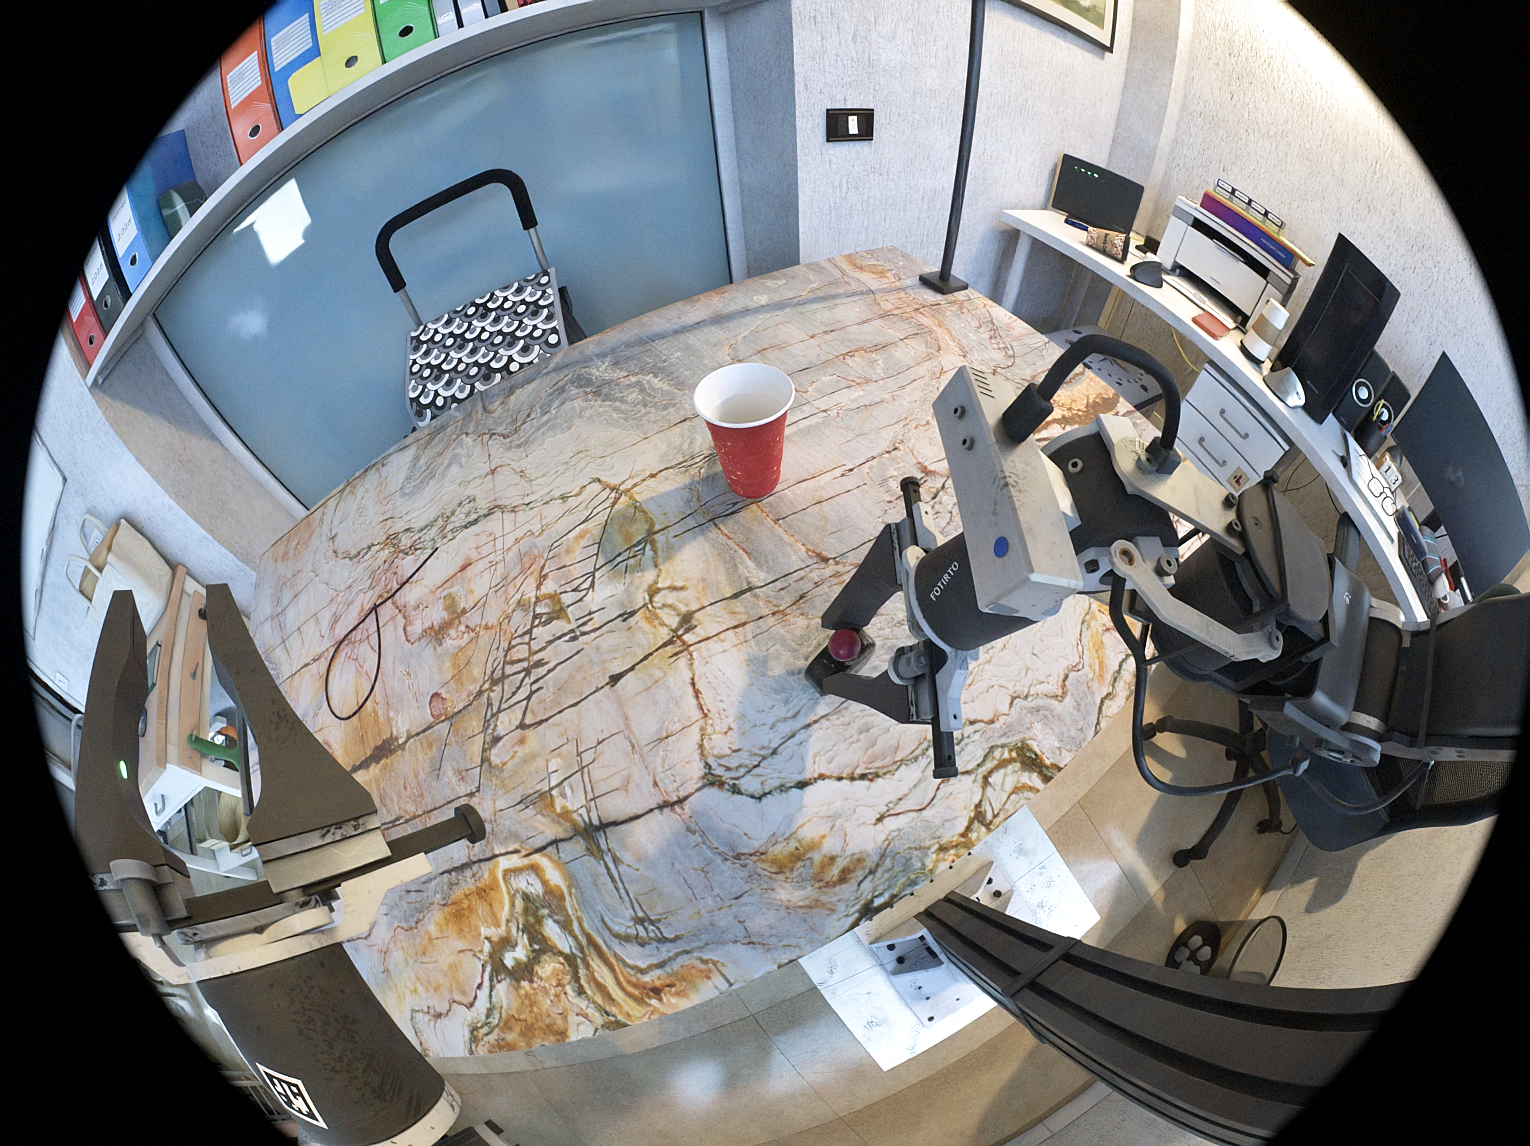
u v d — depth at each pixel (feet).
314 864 0.188
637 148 2.430
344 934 0.174
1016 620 0.622
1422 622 0.220
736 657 1.189
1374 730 0.270
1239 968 1.460
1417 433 1.035
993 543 0.430
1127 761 3.083
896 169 2.602
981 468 0.461
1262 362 2.061
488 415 1.757
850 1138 1.591
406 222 1.621
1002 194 3.122
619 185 2.623
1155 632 0.569
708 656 1.193
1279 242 1.548
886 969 1.400
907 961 1.395
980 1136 1.413
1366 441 1.619
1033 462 0.457
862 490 1.440
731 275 3.780
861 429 1.574
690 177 2.830
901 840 0.942
